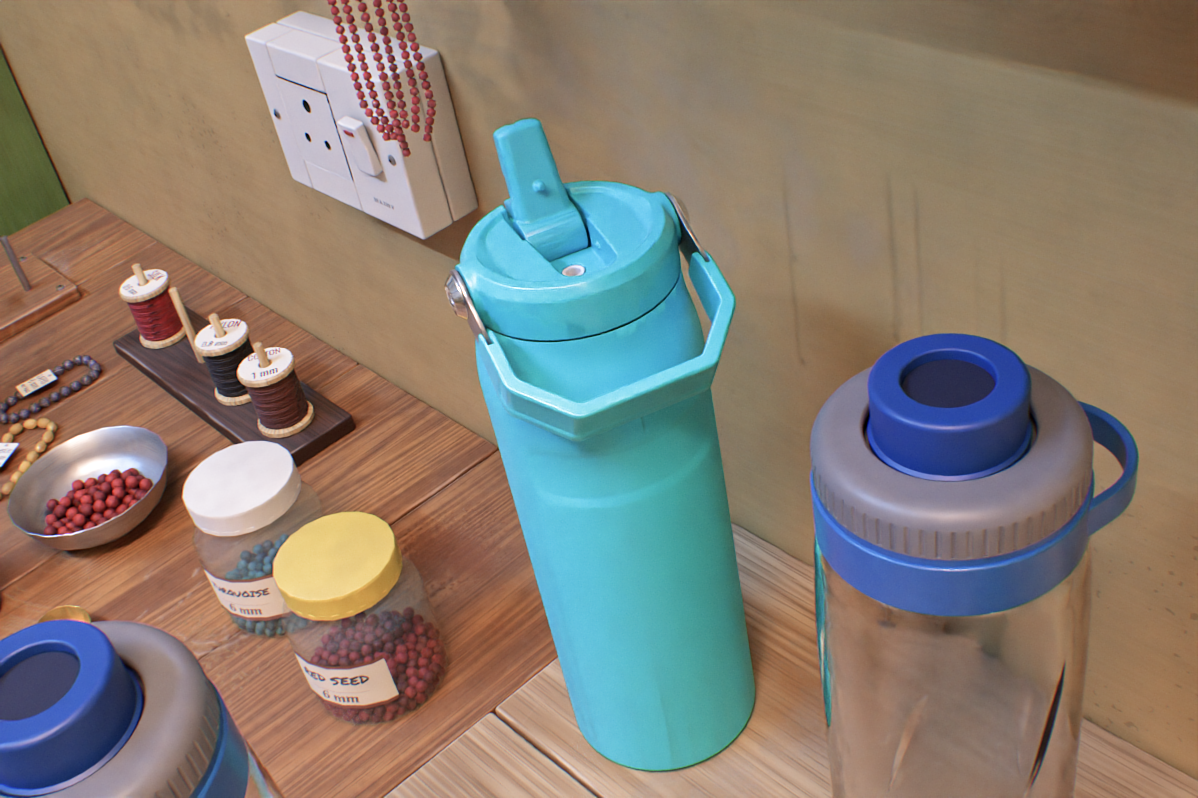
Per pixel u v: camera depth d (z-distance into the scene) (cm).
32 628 29.8
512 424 43.4
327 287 87.4
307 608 60.0
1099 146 37.5
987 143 40.6
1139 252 38.4
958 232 43.4
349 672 61.4
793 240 49.9
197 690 29.6
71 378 94.8
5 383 96.0
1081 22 35.8
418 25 61.7
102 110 103.4
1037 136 39.0
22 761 27.3
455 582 71.2
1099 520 31.8
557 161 59.1
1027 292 42.6
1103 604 47.6
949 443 30.0
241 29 76.3
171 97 90.6
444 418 82.9
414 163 62.7
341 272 84.3
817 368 53.0
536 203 43.1
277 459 68.2
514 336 41.0
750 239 51.8
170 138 95.0
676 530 45.6
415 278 76.5
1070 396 32.0
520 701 57.4
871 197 45.6
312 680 63.2
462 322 75.0
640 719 50.9
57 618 72.9
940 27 39.5
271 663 68.8
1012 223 41.5
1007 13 37.5
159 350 93.3
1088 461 30.6
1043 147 39.0
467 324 74.6
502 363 40.0
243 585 67.5
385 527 62.5
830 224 47.9
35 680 28.8
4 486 84.4
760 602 59.4
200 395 87.8
